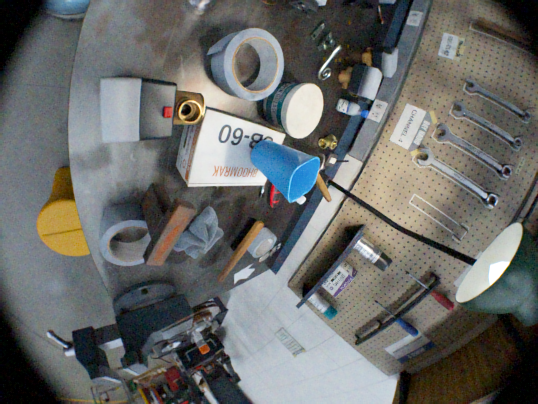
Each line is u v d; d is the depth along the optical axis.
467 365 0.219
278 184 0.233
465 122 0.338
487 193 0.308
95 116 0.135
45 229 0.354
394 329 0.492
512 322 0.170
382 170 0.546
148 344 0.252
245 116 0.300
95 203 0.181
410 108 0.455
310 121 0.321
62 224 0.415
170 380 3.421
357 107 0.444
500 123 0.254
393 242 0.525
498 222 0.280
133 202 0.230
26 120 0.295
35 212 0.462
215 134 0.208
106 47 0.102
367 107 0.553
